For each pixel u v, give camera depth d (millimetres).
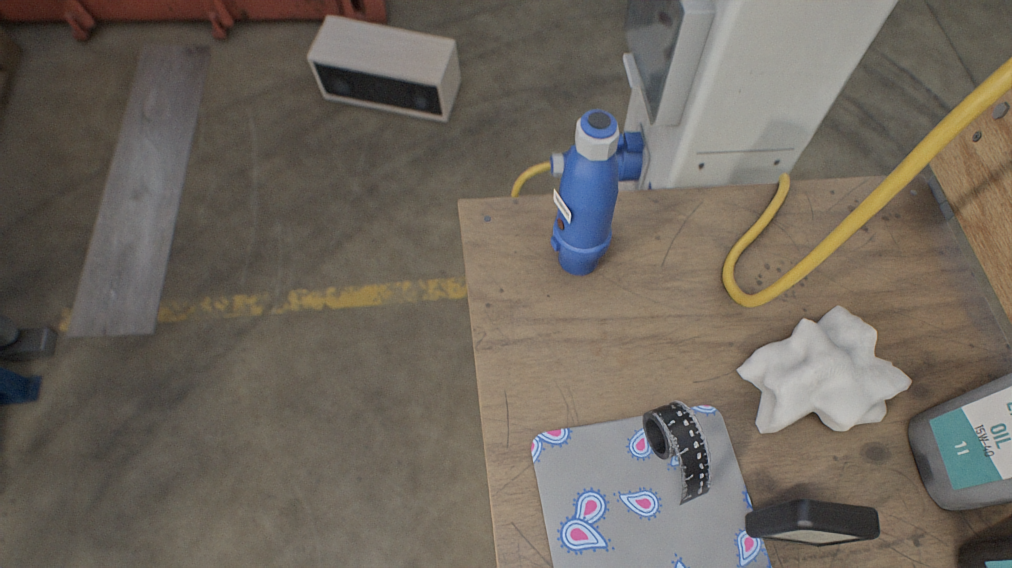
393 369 1335
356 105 1641
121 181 1454
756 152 650
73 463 1178
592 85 1775
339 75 1568
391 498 1219
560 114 1712
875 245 519
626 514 395
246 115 1584
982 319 499
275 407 1269
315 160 1548
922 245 525
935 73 1978
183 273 1374
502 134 1656
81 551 1116
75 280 1337
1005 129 456
